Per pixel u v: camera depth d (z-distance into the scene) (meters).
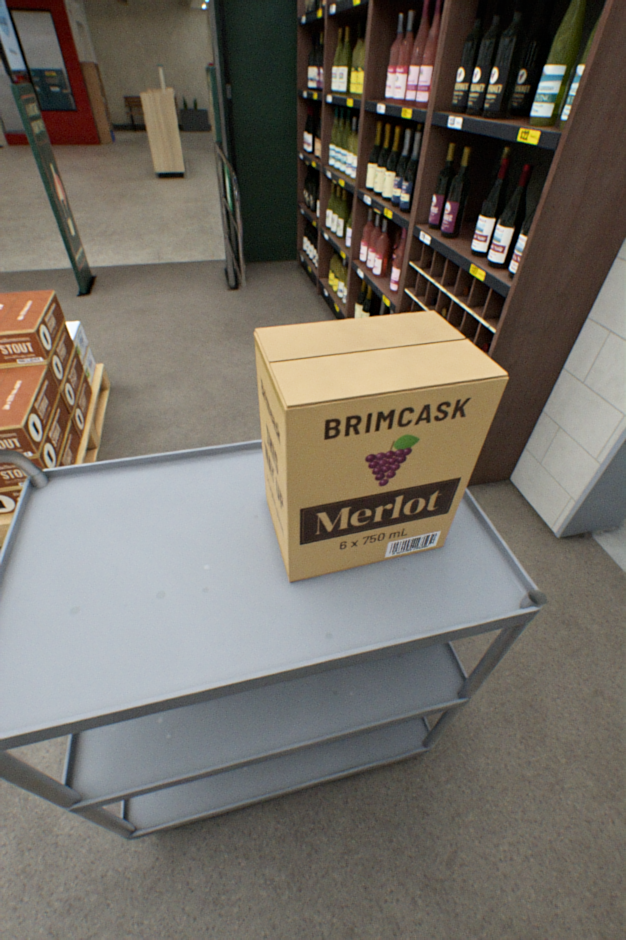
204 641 0.564
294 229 4.124
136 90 12.363
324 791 1.131
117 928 0.942
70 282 3.748
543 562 1.681
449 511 0.621
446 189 1.724
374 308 2.745
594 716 1.278
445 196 1.741
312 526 0.555
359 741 1.087
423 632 0.580
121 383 2.568
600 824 1.092
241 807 0.993
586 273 1.358
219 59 3.209
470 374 0.467
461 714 1.274
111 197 6.223
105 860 1.023
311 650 0.559
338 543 0.597
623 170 1.166
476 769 1.174
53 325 1.794
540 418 1.773
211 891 0.988
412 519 0.608
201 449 0.817
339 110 2.773
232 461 0.825
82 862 1.019
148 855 1.031
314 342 0.514
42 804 1.098
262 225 4.034
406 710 0.825
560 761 1.191
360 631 0.579
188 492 0.762
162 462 0.813
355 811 1.101
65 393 1.816
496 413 1.695
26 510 0.720
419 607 0.607
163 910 0.964
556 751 1.209
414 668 0.884
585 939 0.944
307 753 1.066
